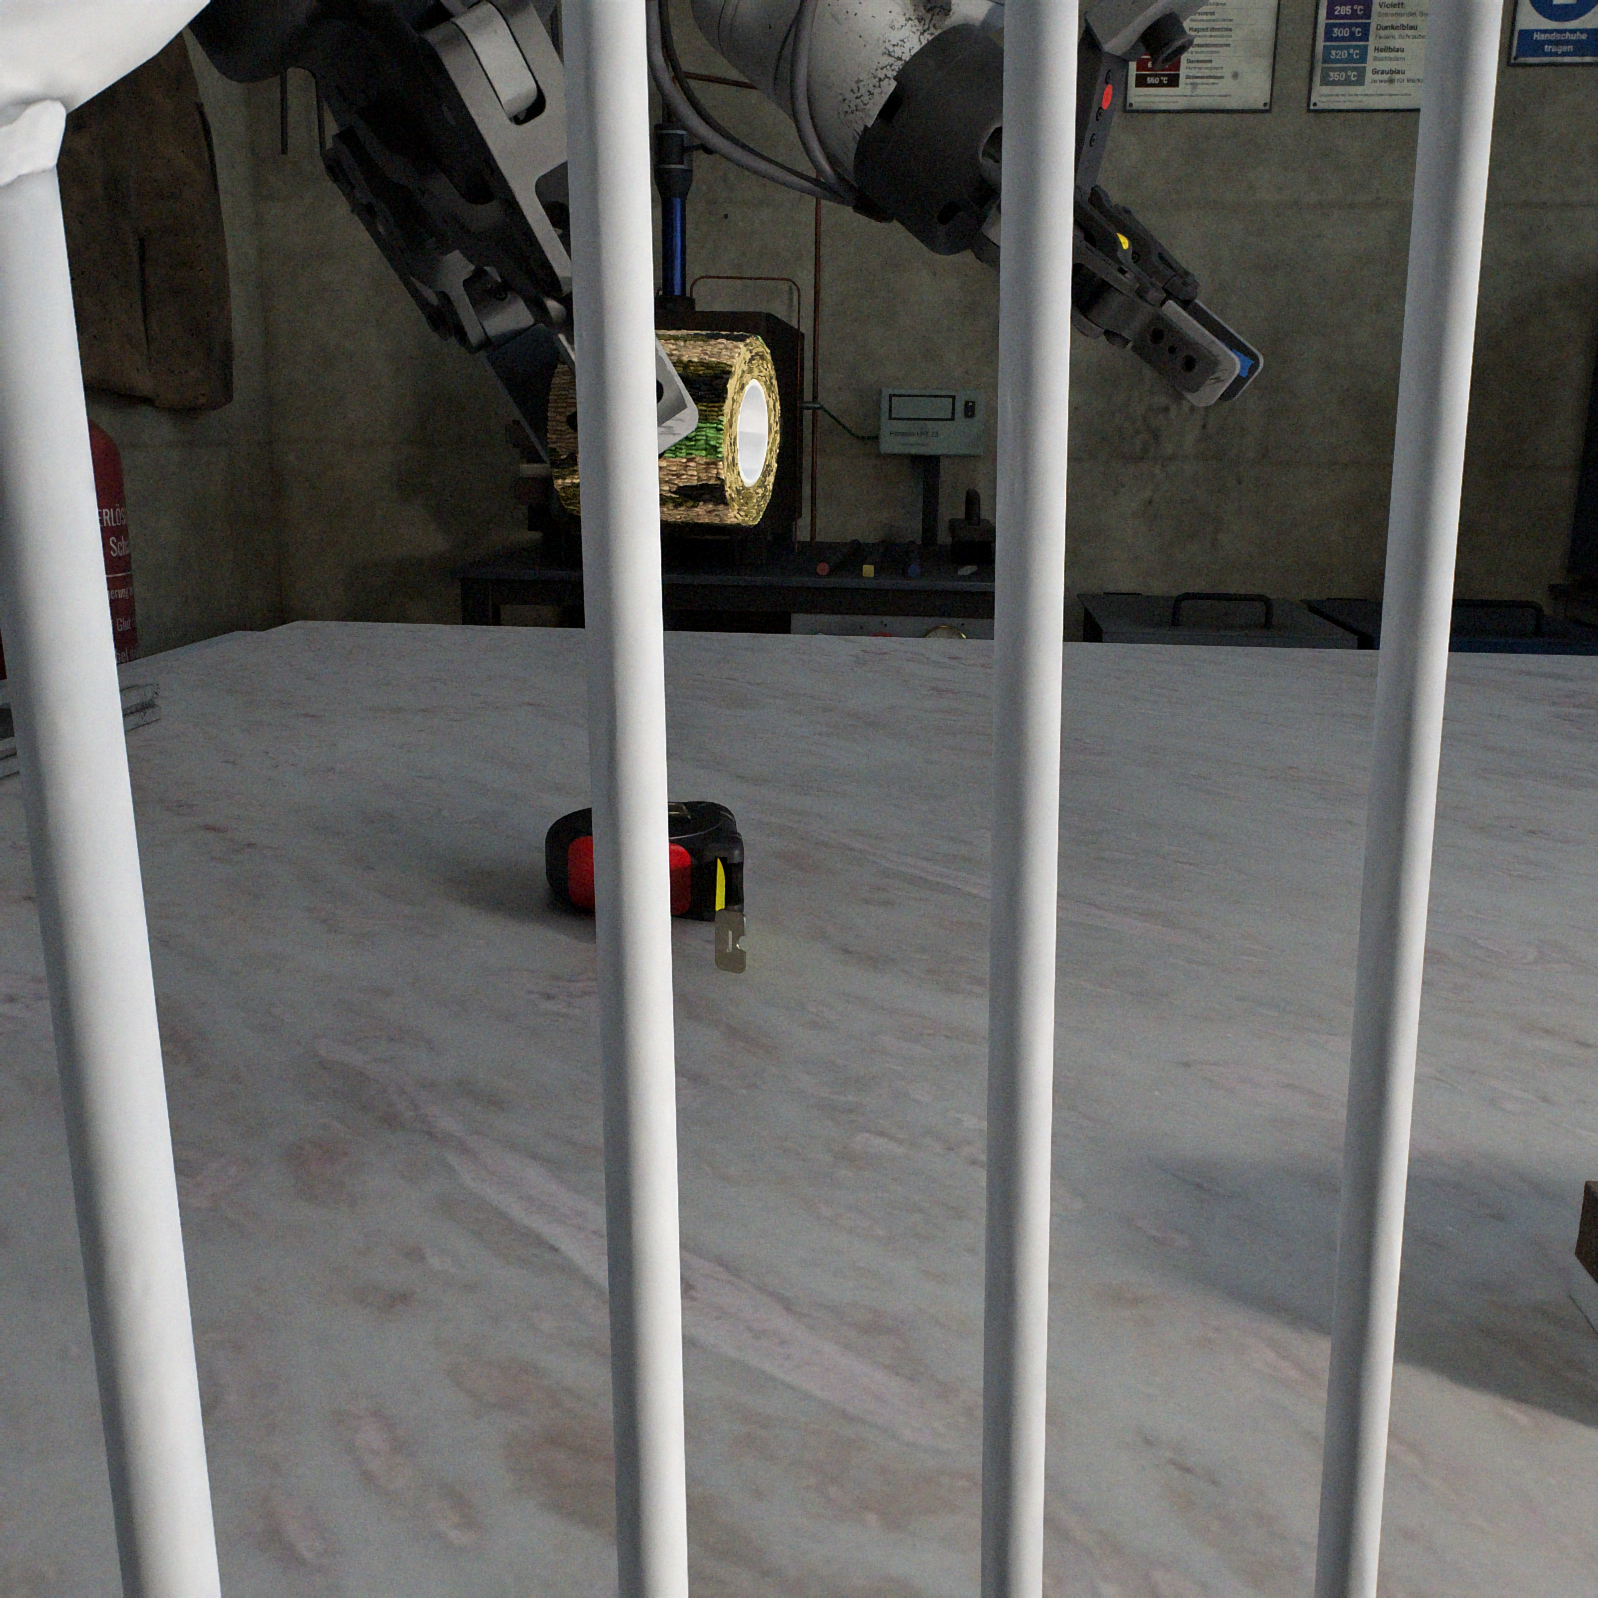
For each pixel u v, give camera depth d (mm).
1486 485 2400
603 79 89
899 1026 437
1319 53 2280
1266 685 1034
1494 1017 452
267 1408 265
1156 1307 300
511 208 343
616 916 97
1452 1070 414
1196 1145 368
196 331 2176
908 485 2476
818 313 2280
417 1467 251
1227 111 2309
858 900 552
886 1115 381
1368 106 2291
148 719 839
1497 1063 419
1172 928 527
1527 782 759
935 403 2319
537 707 909
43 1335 285
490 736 824
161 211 2115
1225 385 576
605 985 99
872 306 2419
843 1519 241
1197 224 2351
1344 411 2394
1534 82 2268
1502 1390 277
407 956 487
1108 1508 244
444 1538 235
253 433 2481
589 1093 390
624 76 89
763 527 1997
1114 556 2474
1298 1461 256
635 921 97
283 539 2586
